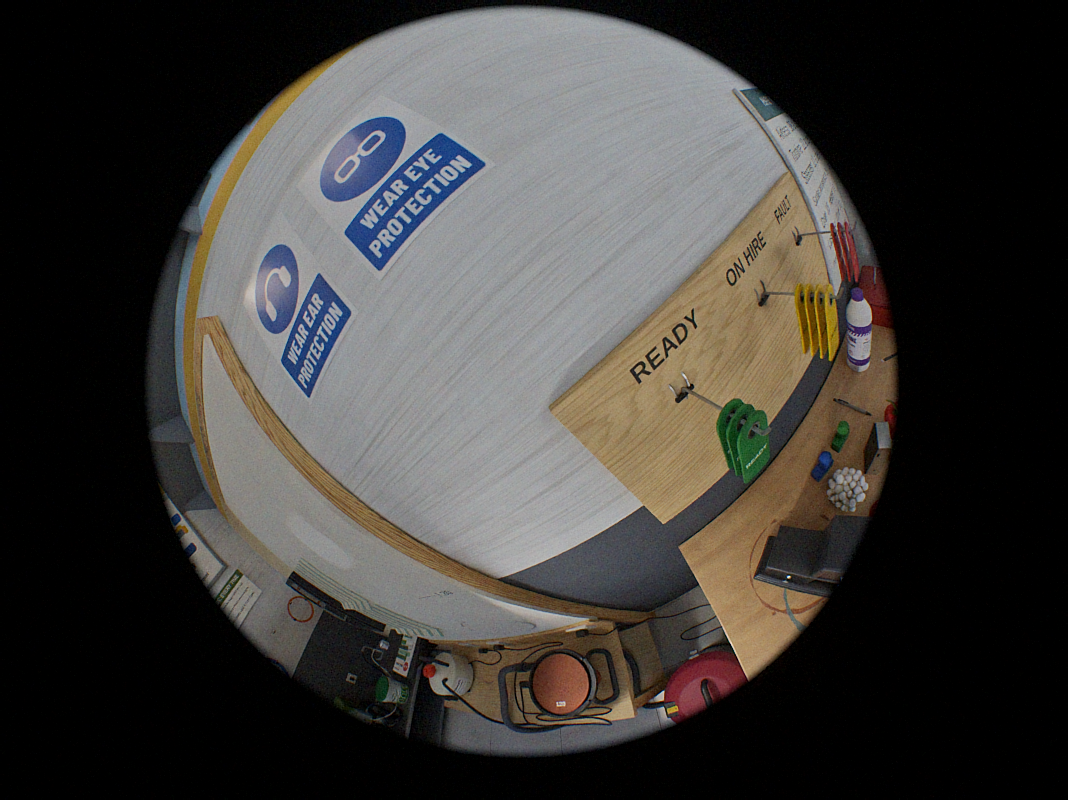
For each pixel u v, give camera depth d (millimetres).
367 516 312
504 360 251
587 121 155
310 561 368
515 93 138
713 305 210
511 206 197
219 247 147
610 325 240
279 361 238
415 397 262
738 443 135
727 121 115
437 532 349
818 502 167
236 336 217
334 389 257
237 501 315
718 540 330
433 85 122
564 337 244
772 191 141
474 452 289
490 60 107
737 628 134
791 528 162
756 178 152
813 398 293
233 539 559
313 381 250
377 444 285
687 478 295
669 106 128
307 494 253
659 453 273
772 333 219
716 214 189
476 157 173
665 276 221
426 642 693
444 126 155
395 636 743
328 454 294
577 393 241
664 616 625
